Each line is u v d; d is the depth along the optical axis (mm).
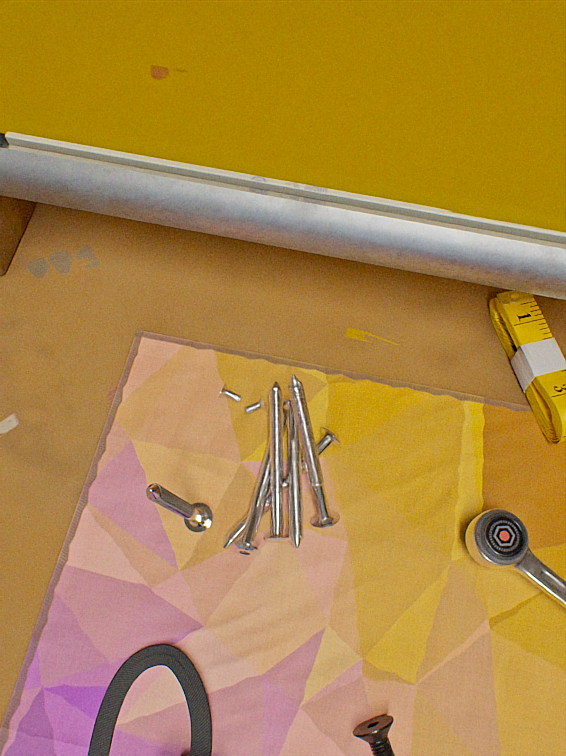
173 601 385
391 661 373
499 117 402
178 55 419
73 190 388
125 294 465
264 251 480
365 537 400
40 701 364
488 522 371
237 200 376
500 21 438
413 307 463
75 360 445
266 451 408
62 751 354
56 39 422
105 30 427
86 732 358
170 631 378
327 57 420
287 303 463
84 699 364
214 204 378
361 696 366
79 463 417
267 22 433
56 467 416
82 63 414
